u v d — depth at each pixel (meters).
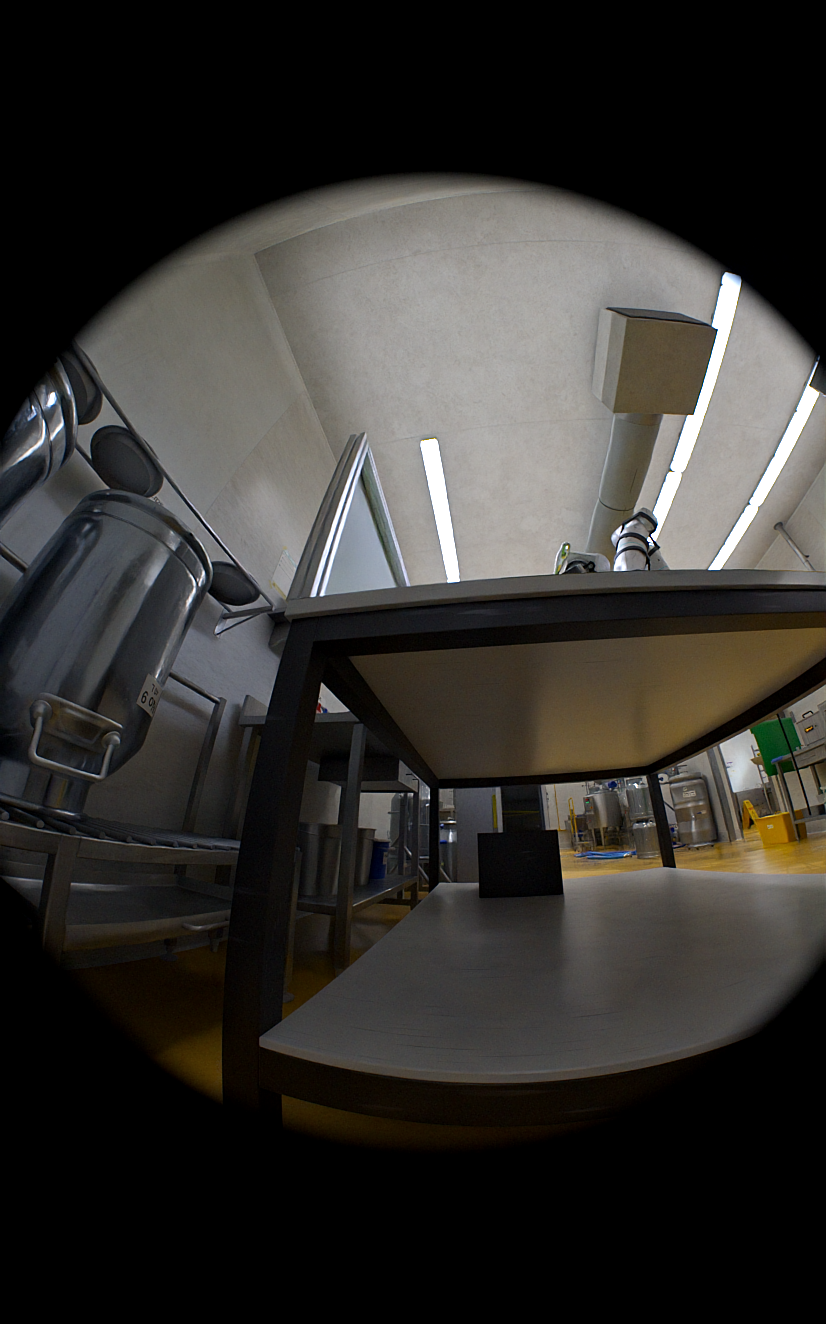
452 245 1.232
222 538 1.268
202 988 0.594
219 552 1.252
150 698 0.509
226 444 1.255
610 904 0.816
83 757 0.378
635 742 1.163
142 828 0.632
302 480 1.965
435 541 3.274
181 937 0.810
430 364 1.869
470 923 0.749
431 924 0.743
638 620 0.415
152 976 0.570
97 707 0.389
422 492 2.780
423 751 1.208
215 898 0.763
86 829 0.345
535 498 2.809
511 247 1.224
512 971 0.434
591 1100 0.167
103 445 0.619
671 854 1.366
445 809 4.798
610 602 0.431
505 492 2.768
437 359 1.840
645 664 0.624
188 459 1.048
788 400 1.645
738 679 0.691
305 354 1.758
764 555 3.115
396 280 1.405
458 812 2.223
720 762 4.460
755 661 0.611
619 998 0.300
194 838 0.653
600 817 6.907
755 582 0.404
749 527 2.820
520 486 2.709
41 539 0.553
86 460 0.626
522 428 2.257
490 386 1.994
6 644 0.298
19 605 0.327
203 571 0.645
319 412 2.128
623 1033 0.226
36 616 0.335
